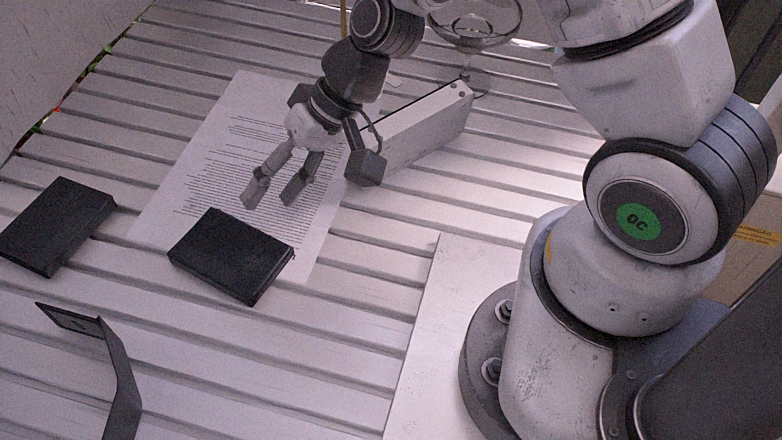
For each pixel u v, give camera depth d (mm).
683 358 291
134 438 518
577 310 370
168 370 559
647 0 254
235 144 734
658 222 291
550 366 363
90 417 529
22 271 616
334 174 711
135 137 735
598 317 362
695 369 271
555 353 368
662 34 261
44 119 1096
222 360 566
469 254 632
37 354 562
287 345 577
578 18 270
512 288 556
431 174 717
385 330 591
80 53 793
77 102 768
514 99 813
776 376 225
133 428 516
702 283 333
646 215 294
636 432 323
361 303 611
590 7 265
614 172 299
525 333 376
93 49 817
